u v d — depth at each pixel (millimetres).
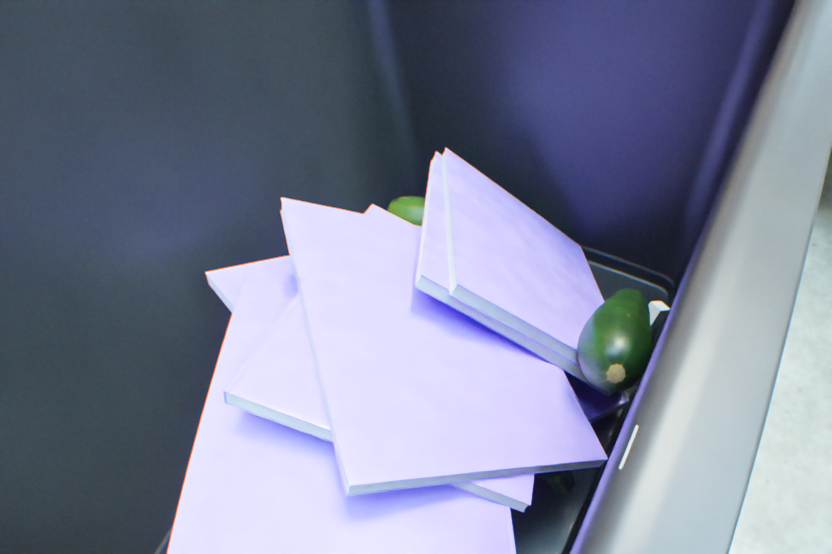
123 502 315
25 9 169
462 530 244
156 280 277
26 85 181
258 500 209
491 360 289
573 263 417
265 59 278
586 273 427
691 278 81
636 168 377
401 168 453
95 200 227
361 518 225
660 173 373
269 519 207
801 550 397
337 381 222
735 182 89
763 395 73
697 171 358
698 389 71
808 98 101
